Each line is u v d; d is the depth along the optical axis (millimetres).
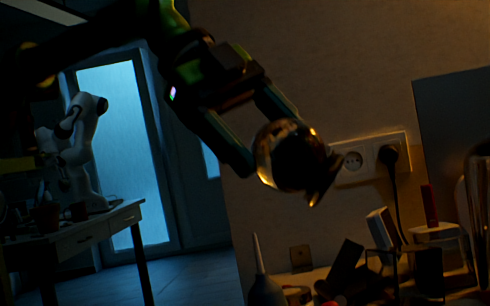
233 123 1391
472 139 1259
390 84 1374
